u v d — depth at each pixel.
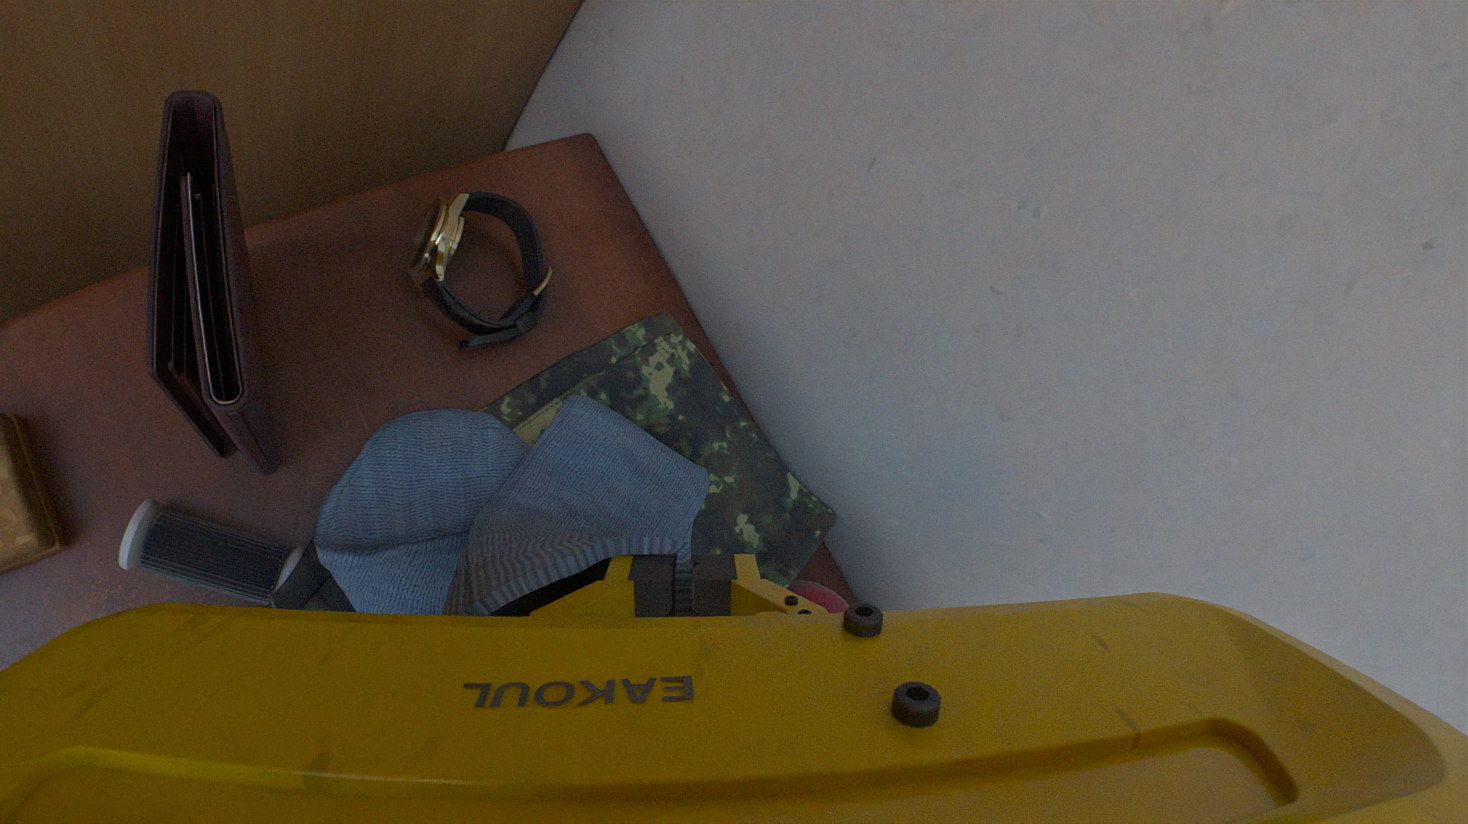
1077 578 0.277
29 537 0.133
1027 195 0.205
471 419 0.246
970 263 0.233
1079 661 0.083
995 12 0.179
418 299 0.248
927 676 0.079
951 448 0.286
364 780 0.054
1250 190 0.161
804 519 0.354
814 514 0.358
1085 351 0.221
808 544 0.342
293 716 0.061
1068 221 0.201
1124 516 0.245
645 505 0.271
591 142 0.318
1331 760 0.057
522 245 0.274
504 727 0.064
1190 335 0.194
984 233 0.223
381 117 0.271
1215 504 0.216
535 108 0.345
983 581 0.317
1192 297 0.187
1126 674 0.079
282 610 0.084
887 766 0.062
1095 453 0.240
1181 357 0.199
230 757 0.053
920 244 0.242
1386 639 0.193
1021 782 0.063
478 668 0.075
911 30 0.198
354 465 0.213
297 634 0.077
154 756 0.050
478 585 0.131
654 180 0.316
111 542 0.163
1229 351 0.188
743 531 0.332
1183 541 0.233
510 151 0.287
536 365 0.279
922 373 0.275
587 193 0.312
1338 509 0.186
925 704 0.069
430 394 0.246
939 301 0.250
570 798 0.058
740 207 0.290
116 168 0.183
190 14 0.150
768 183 0.272
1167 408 0.212
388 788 0.055
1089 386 0.227
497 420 0.256
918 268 0.248
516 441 0.255
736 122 0.265
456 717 0.065
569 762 0.060
